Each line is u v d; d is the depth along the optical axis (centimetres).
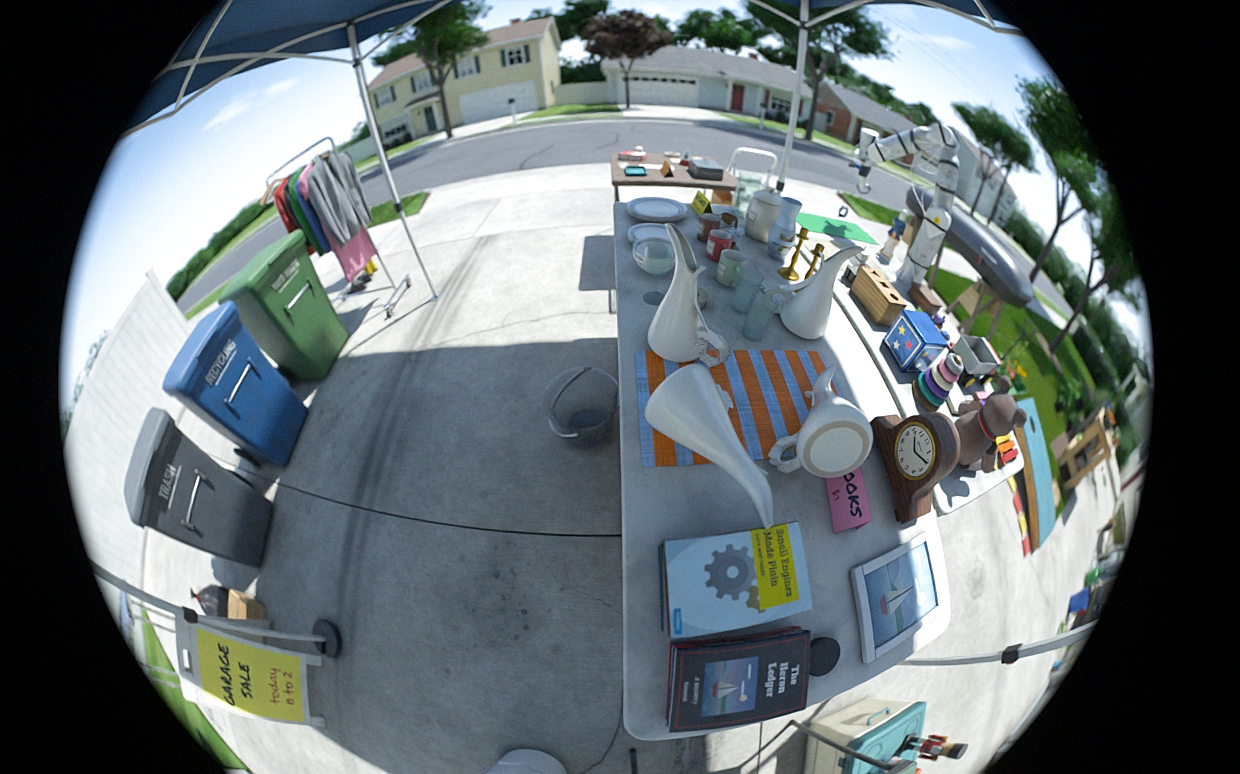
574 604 100.6
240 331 92.8
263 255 108.0
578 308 200.6
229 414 86.2
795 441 54.6
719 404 51.6
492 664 83.8
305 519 113.1
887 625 31.7
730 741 58.4
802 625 37.2
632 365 73.7
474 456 140.1
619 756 58.8
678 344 68.8
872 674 26.6
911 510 41.2
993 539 75.7
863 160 98.5
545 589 104.3
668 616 37.1
